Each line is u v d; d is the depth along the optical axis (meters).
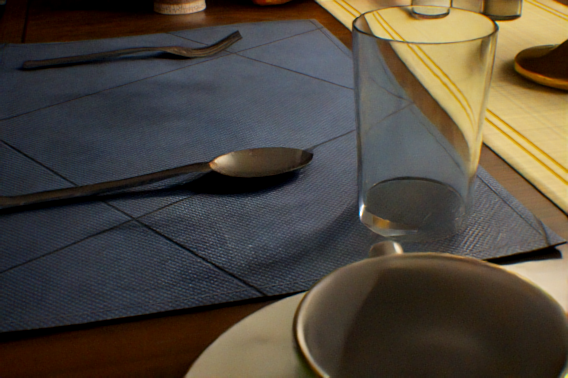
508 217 0.414
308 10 0.813
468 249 0.387
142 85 0.614
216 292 0.361
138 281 0.371
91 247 0.399
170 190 0.454
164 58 0.674
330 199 0.439
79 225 0.420
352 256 0.386
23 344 0.334
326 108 0.561
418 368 0.286
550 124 0.530
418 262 0.281
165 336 0.337
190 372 0.289
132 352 0.328
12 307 0.352
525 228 0.403
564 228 0.409
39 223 0.423
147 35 0.737
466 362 0.283
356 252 0.389
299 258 0.386
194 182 0.462
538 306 0.258
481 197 0.436
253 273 0.375
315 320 0.263
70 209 0.436
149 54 0.685
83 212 0.433
